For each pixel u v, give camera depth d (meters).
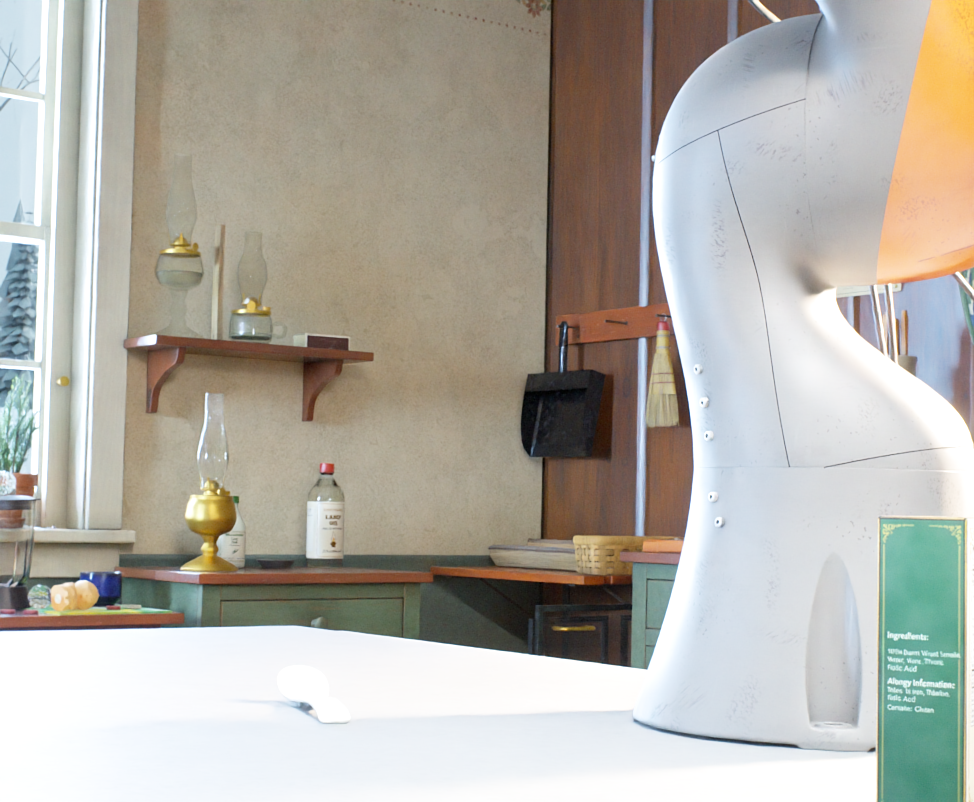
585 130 4.811
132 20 4.176
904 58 1.032
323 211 4.493
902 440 1.048
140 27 4.210
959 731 0.737
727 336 1.085
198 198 4.286
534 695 1.267
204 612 3.795
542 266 4.909
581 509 4.742
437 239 4.700
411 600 4.112
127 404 4.157
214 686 1.284
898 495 1.041
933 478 1.052
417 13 4.688
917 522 0.750
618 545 4.189
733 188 1.084
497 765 0.914
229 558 4.157
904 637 0.749
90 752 0.930
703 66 1.123
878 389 1.062
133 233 4.181
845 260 1.092
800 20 1.105
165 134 4.240
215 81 4.324
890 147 1.045
